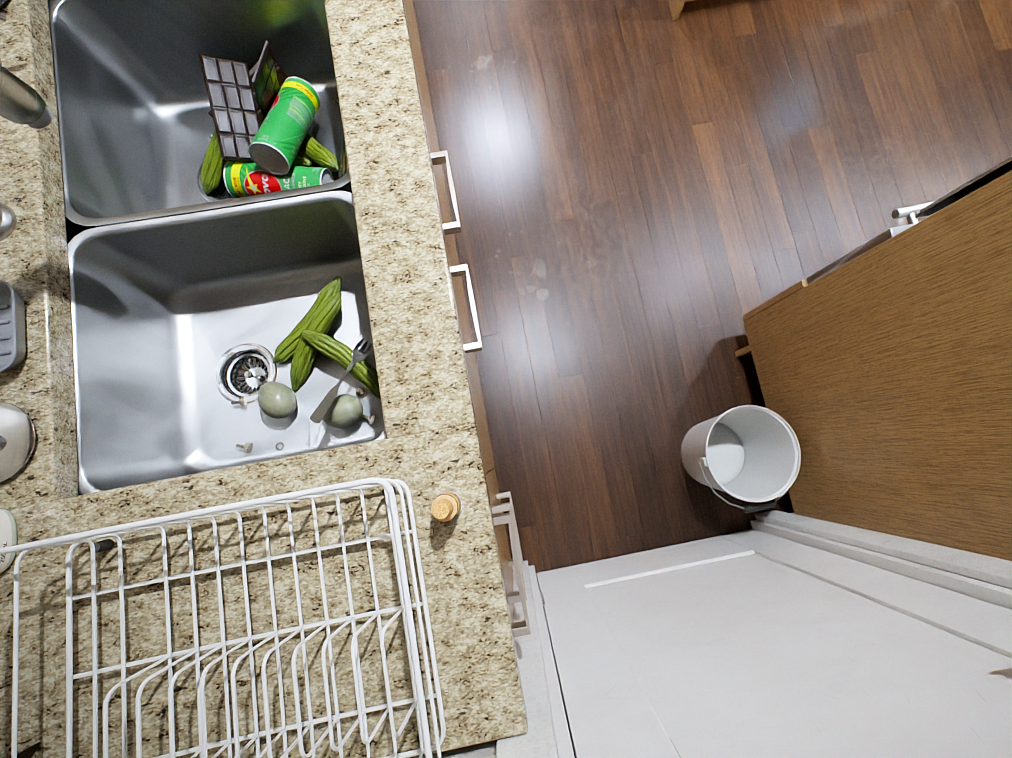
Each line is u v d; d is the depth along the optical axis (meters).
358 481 0.473
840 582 0.926
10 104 0.460
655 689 0.687
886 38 1.763
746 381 1.552
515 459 1.503
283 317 0.873
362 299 0.879
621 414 1.530
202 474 0.594
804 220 1.646
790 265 1.619
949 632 0.701
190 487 0.591
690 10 1.776
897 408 0.958
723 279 1.608
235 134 0.842
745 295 1.599
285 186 0.853
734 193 1.659
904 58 1.751
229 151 0.837
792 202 1.656
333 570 0.577
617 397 1.539
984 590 0.761
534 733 0.553
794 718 0.558
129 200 0.810
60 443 0.609
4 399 0.606
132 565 0.575
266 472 0.595
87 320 0.682
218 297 0.876
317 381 0.855
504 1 1.774
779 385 1.344
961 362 0.814
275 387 0.801
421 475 0.596
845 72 1.740
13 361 0.592
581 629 0.935
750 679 0.668
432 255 0.644
